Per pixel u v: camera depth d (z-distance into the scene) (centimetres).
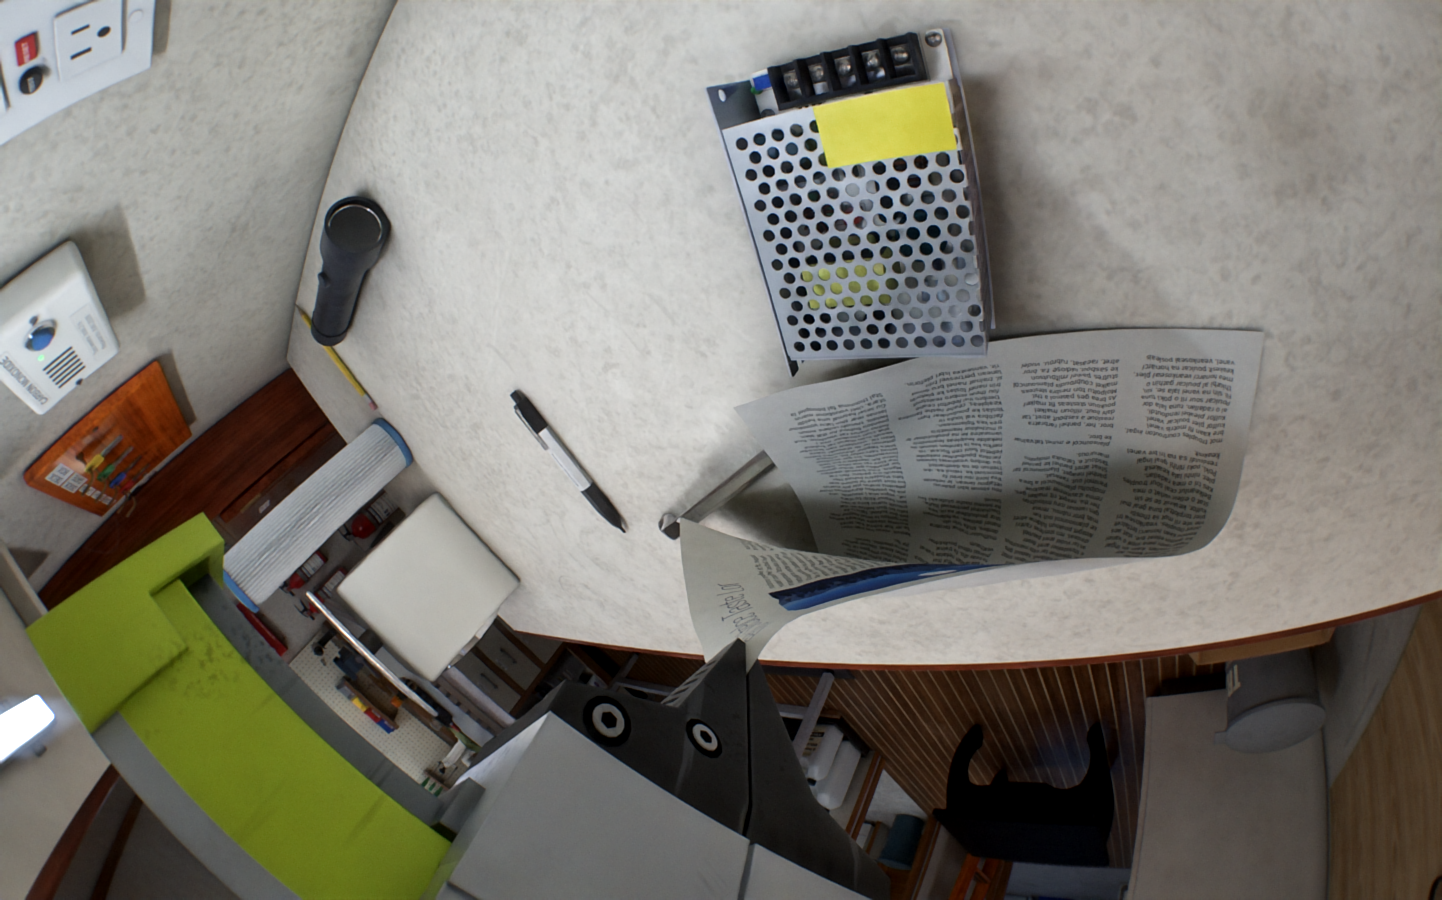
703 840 6.5
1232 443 16.1
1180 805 92.7
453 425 45.3
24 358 12.6
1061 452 21.2
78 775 12.2
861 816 214.1
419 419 48.4
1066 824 124.9
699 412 30.0
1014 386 20.3
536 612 66.9
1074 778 179.7
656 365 29.3
